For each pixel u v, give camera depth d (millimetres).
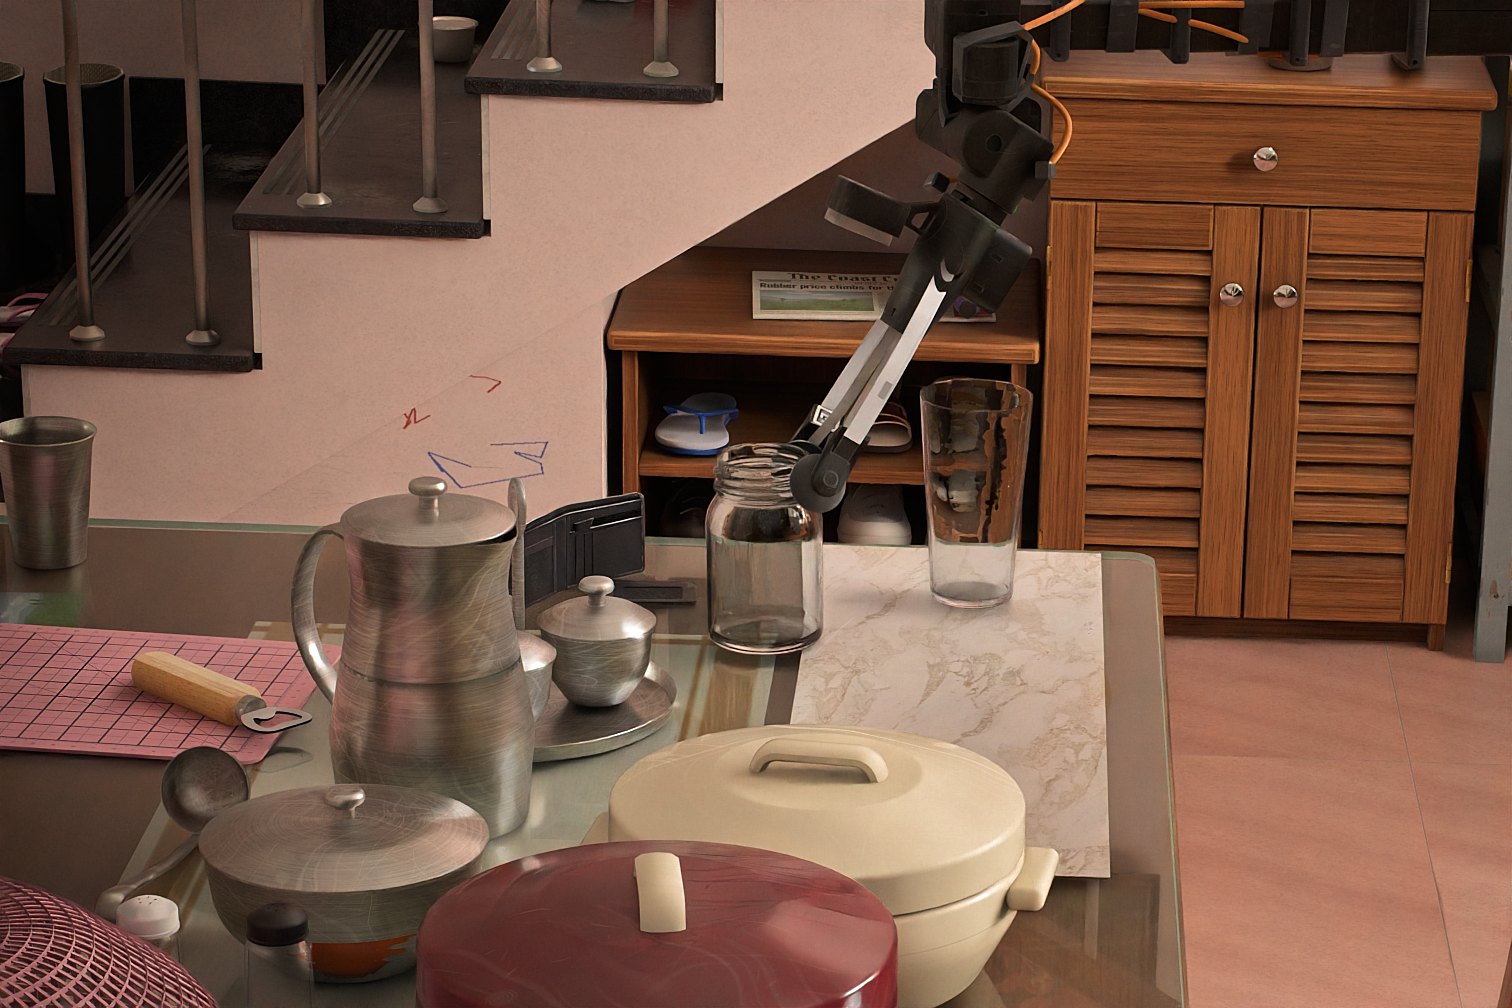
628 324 5133
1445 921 4502
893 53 4983
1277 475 5185
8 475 3054
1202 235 5084
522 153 5021
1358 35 3031
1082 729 2849
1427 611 5245
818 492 2910
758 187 5035
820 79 4993
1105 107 5030
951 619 3045
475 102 5610
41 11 6020
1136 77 5015
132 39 6034
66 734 2773
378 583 2578
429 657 2585
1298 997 4309
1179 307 5130
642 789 2440
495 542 2596
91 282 5119
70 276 5383
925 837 2384
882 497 5382
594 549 3084
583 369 5112
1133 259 5099
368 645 2594
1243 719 5040
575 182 5032
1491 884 4600
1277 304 5085
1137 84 5006
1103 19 2994
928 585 3112
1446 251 5092
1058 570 3153
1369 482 5194
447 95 5640
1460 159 5054
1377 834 4720
